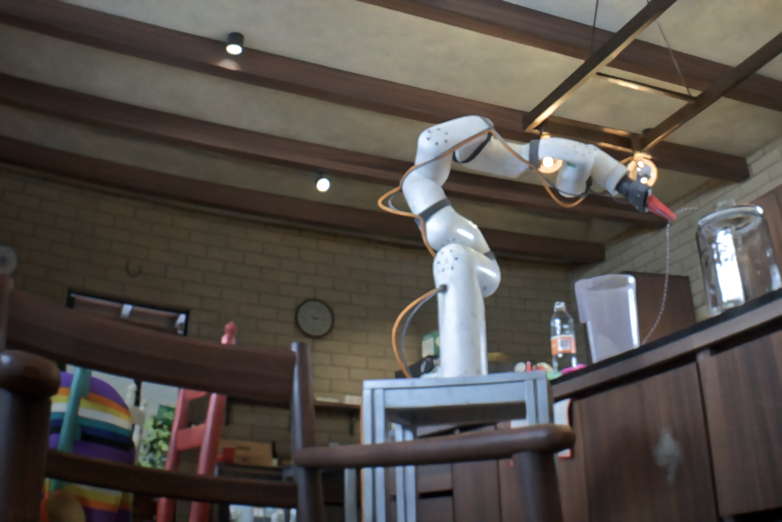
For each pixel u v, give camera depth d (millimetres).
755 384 1302
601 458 1616
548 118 3048
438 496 2632
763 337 1322
